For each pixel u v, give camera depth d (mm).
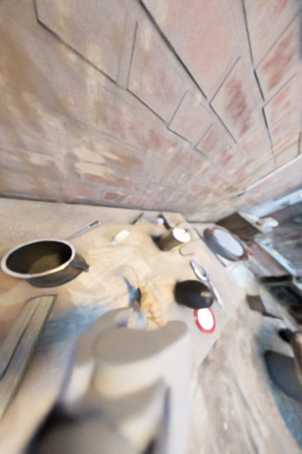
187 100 235
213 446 576
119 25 145
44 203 338
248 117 306
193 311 317
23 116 190
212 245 713
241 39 184
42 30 135
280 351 1171
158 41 164
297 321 1662
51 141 229
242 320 1225
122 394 55
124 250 352
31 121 198
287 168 652
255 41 190
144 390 58
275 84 255
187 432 72
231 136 347
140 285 238
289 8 170
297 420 820
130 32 152
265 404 799
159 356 70
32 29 133
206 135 318
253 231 1129
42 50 145
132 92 202
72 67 162
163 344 80
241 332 1114
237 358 928
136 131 259
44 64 154
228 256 669
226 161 443
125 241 379
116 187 399
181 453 63
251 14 166
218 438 601
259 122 330
